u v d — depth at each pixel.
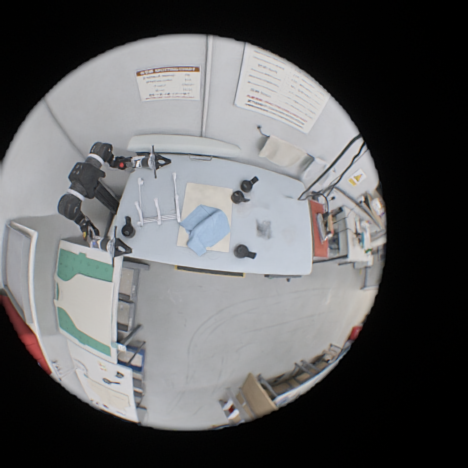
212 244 0.734
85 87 0.309
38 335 0.219
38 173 0.520
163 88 0.439
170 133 0.767
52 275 0.773
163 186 0.831
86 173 0.504
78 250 0.847
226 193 0.814
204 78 0.370
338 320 1.250
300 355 1.194
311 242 0.748
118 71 0.283
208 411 0.944
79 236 1.148
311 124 0.396
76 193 0.502
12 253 0.293
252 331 1.404
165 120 0.664
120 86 0.391
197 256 0.740
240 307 1.489
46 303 0.639
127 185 0.840
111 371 0.665
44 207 0.663
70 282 0.782
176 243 0.756
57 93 0.222
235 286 1.549
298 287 1.508
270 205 0.803
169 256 0.741
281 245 0.747
